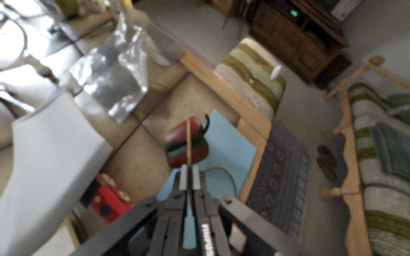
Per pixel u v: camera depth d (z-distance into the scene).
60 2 0.317
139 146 0.251
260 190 0.837
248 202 0.792
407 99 0.880
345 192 0.731
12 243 0.085
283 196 0.851
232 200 0.078
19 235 0.087
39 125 0.160
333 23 1.017
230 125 0.309
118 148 0.241
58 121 0.160
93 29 0.354
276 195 0.845
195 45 1.284
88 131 0.138
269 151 0.968
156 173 0.239
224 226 0.075
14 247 0.085
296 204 0.846
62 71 0.276
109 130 0.249
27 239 0.087
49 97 0.244
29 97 0.235
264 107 0.562
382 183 0.586
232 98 0.347
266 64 0.705
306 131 1.155
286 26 1.256
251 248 0.060
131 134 0.259
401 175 0.567
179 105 0.305
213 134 0.290
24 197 0.099
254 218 0.065
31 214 0.093
